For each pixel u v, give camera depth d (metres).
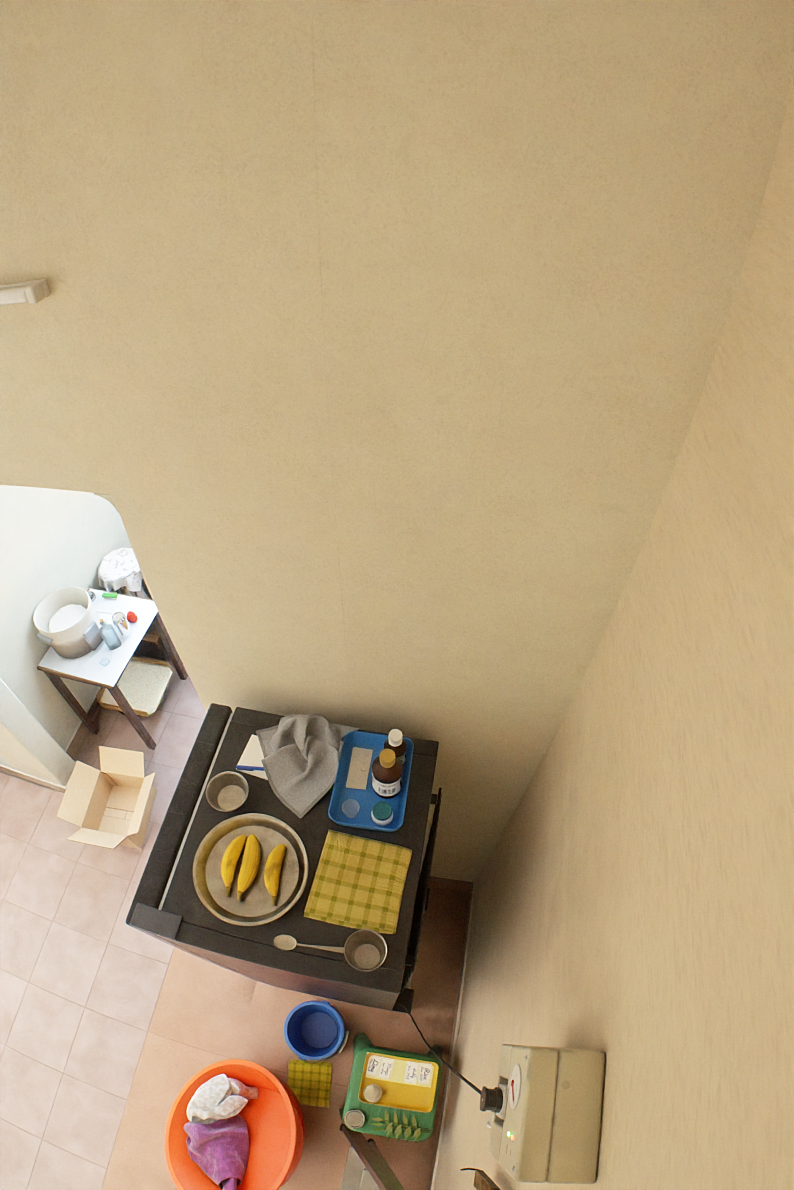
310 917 0.942
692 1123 0.323
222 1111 1.392
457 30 0.393
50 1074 1.593
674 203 0.476
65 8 0.381
